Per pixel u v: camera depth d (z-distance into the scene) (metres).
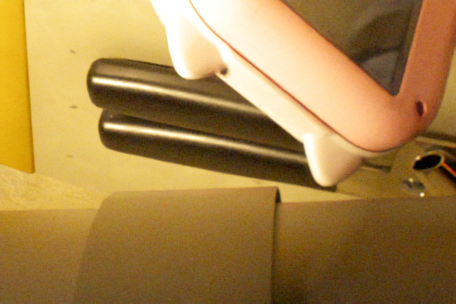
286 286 0.080
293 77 0.334
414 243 0.082
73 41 0.535
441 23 0.363
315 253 0.083
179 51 0.328
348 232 0.085
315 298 0.079
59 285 0.083
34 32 0.540
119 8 0.505
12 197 0.775
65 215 0.094
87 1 0.509
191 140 0.535
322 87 0.335
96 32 0.524
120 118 0.547
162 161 0.553
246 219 0.086
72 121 0.589
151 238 0.085
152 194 0.094
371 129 0.342
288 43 0.329
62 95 0.574
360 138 0.346
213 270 0.081
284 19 0.327
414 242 0.083
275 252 0.084
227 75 0.339
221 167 0.539
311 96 0.338
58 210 0.098
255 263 0.081
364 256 0.082
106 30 0.520
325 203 0.093
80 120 0.586
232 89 0.507
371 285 0.079
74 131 0.596
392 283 0.079
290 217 0.089
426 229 0.084
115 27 0.516
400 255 0.081
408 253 0.081
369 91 0.339
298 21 0.330
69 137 0.602
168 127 0.539
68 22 0.525
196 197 0.091
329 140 0.348
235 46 0.332
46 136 0.609
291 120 0.346
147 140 0.543
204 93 0.508
